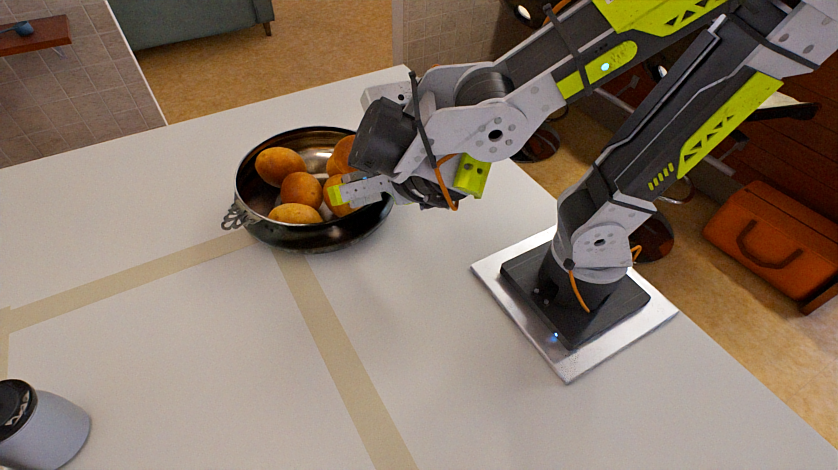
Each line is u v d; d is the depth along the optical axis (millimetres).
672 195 2049
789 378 1456
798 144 1657
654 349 529
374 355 517
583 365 503
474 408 478
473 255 622
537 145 2237
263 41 3033
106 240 629
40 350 514
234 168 740
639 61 298
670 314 551
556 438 458
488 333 539
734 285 1707
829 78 1506
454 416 472
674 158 368
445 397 485
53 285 576
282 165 653
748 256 1712
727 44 328
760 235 1660
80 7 1451
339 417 469
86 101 1646
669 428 467
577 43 305
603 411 478
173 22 2693
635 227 442
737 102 326
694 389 496
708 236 1842
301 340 529
